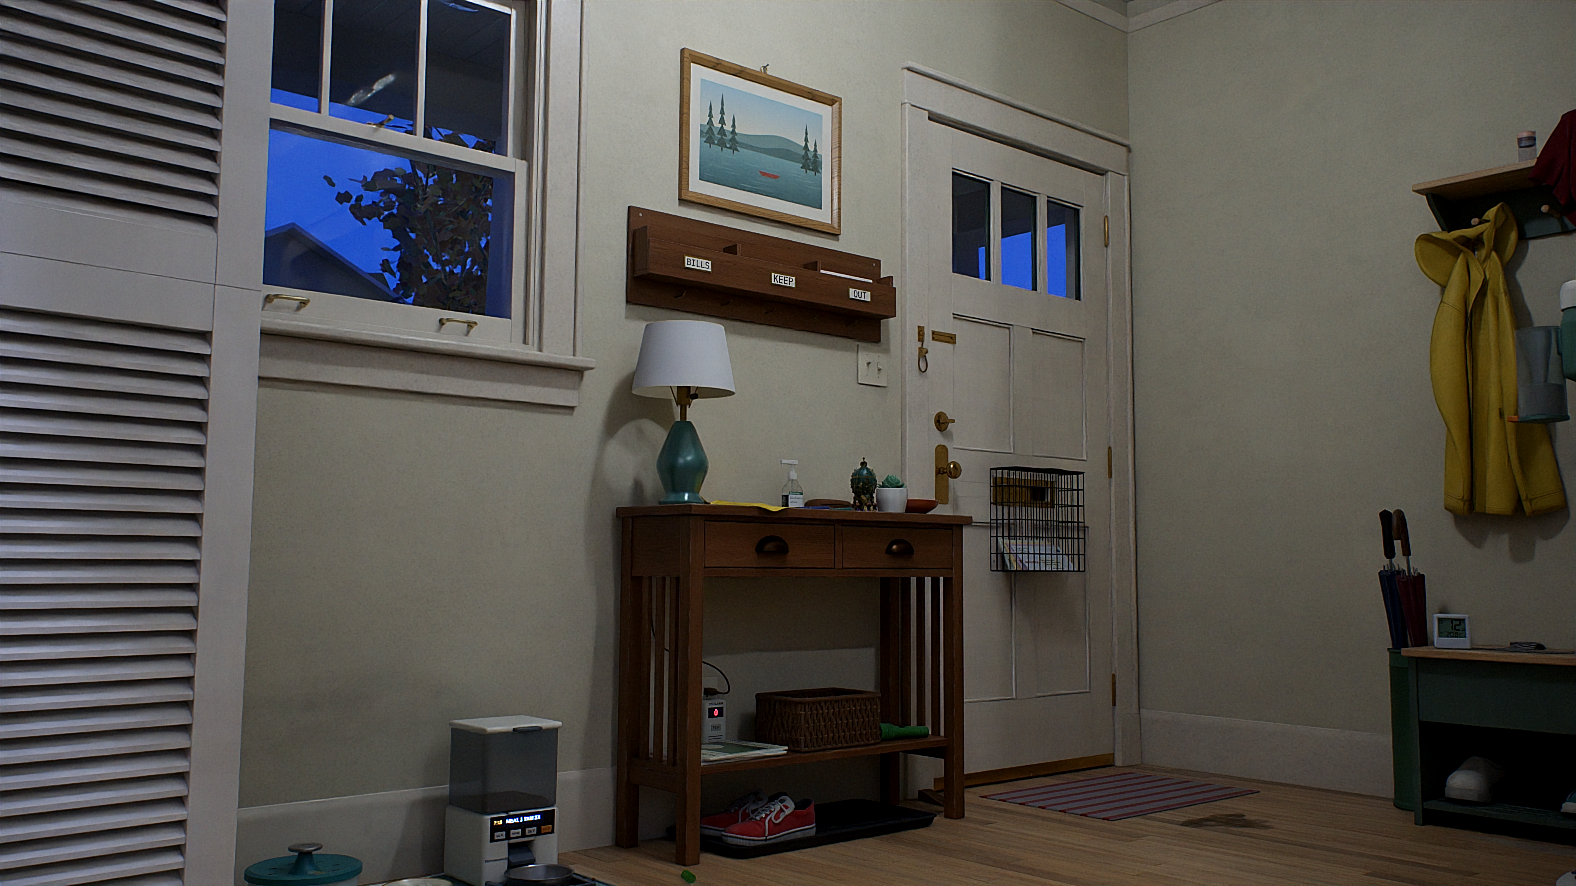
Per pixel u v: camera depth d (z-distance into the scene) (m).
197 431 1.523
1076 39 4.620
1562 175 3.463
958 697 3.551
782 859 3.021
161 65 1.513
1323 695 4.104
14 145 1.406
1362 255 4.105
